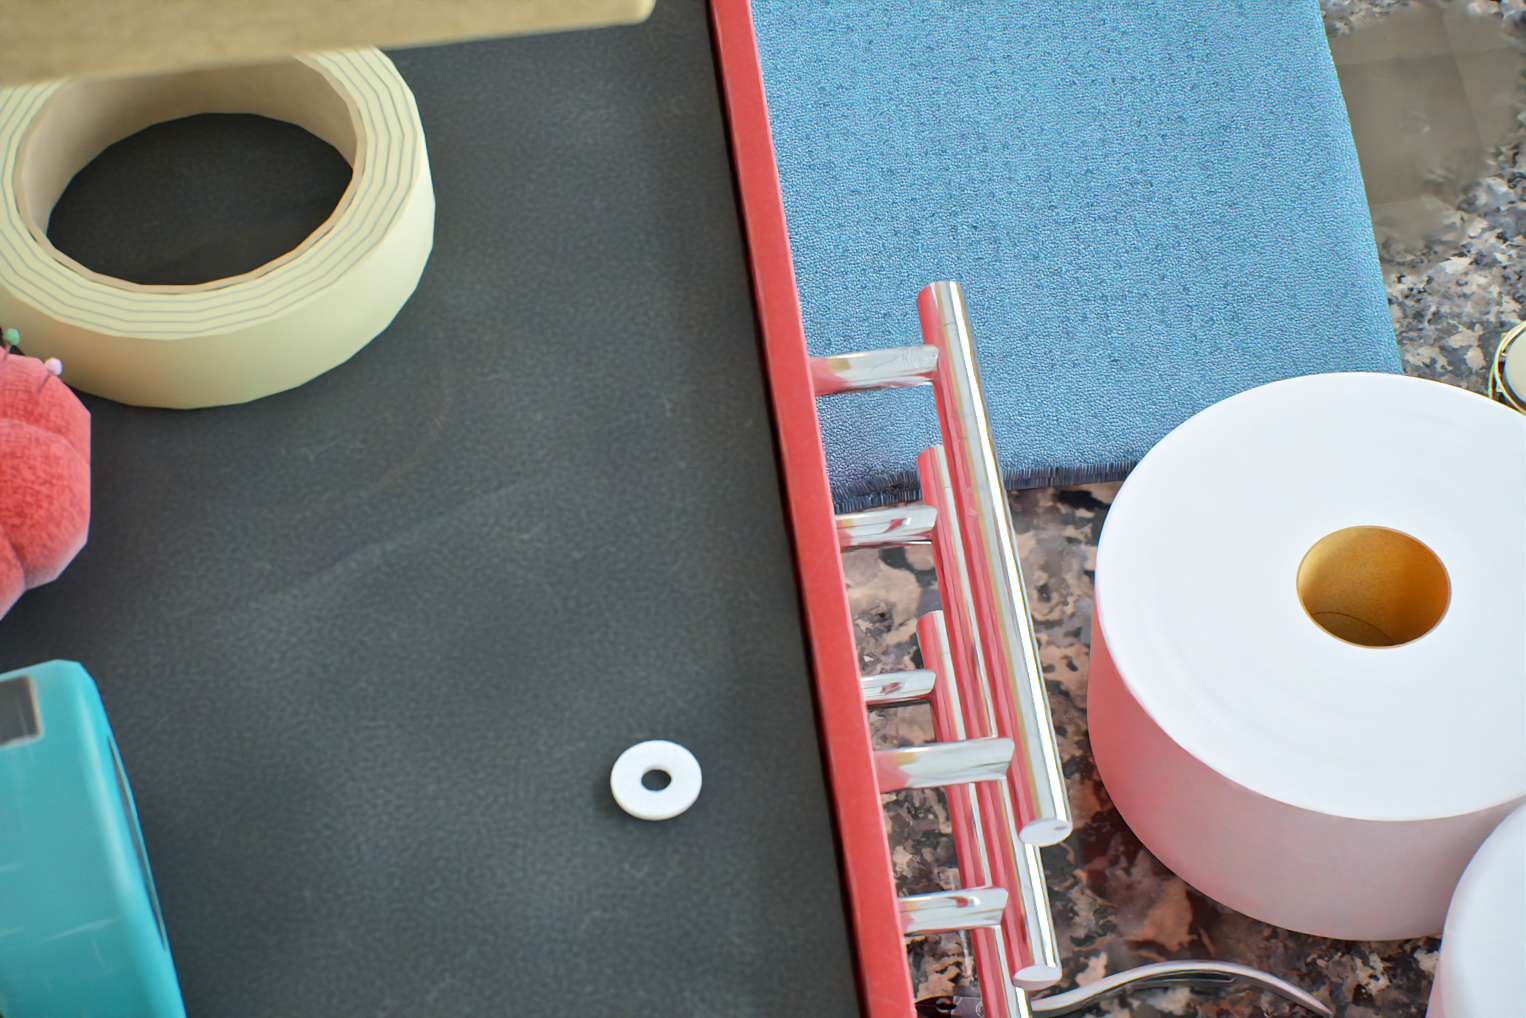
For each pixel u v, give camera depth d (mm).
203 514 766
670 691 735
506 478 768
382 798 723
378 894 710
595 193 814
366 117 797
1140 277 1122
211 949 704
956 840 936
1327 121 1155
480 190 816
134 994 658
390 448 774
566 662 740
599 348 788
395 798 723
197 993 699
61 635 749
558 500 765
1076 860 1011
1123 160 1151
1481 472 1008
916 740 1036
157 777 728
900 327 1114
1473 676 968
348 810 722
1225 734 960
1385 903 977
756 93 816
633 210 811
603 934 703
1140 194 1142
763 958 699
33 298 771
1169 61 1175
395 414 779
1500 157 1158
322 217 813
